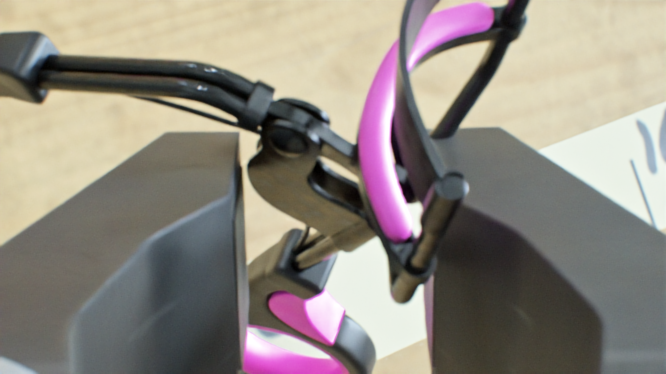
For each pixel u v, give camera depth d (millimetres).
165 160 162
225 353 157
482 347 152
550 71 290
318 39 261
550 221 144
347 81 263
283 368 234
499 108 281
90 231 143
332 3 264
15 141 226
